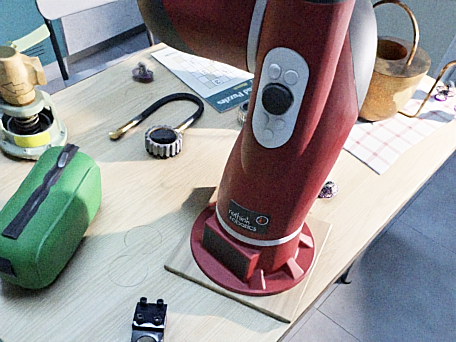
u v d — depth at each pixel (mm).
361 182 860
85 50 2297
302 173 538
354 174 872
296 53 427
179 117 932
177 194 804
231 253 654
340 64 478
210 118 938
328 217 800
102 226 747
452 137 961
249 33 491
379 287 1624
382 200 836
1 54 706
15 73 717
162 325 607
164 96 969
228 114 951
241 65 537
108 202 779
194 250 706
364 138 938
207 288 692
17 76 720
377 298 1595
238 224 608
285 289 679
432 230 1807
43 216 602
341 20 411
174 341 636
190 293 684
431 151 930
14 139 792
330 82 468
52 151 665
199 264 692
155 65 1033
